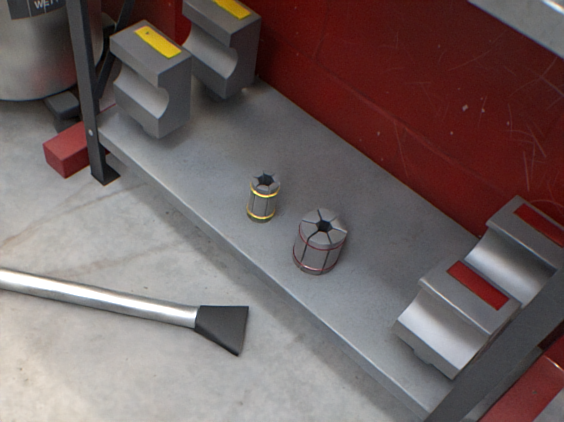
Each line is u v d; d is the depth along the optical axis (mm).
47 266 1067
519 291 862
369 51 948
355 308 922
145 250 1096
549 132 825
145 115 976
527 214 815
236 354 1003
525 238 798
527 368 1004
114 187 1155
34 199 1130
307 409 979
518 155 876
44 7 992
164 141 1047
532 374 981
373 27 918
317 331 1045
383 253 971
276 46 1075
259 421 965
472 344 801
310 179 1030
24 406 951
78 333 1013
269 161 1042
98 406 958
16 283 1009
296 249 929
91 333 1015
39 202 1128
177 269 1082
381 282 946
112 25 1238
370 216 1003
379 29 913
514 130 858
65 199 1135
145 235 1110
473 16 804
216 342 1008
